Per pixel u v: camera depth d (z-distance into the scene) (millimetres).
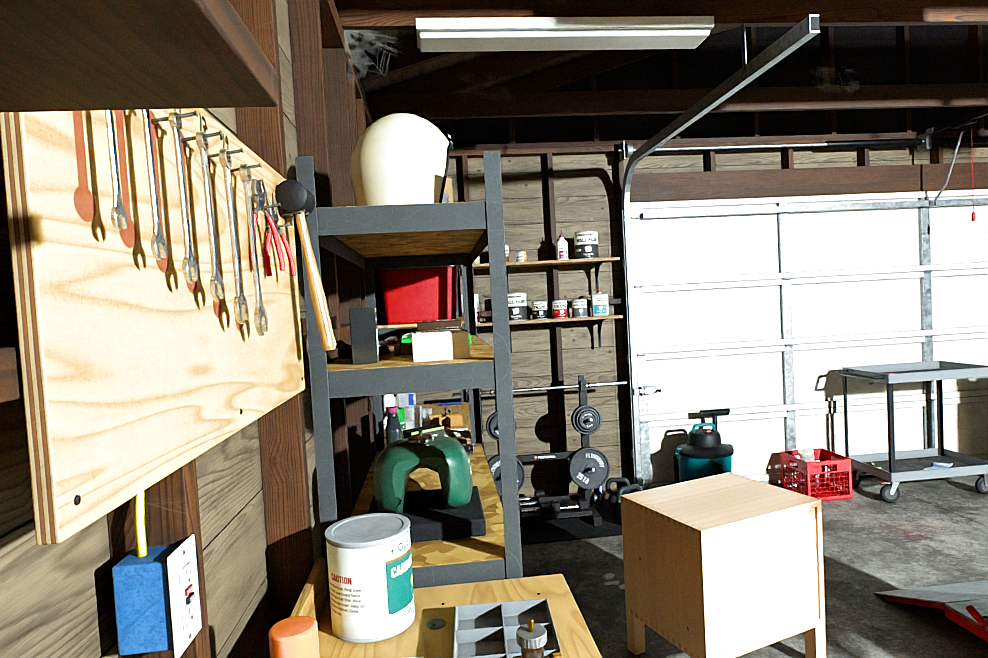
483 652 1114
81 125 514
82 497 485
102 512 512
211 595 1013
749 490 2562
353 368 1395
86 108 319
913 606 2839
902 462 4552
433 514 1627
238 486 1176
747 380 4647
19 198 442
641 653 2584
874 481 4662
